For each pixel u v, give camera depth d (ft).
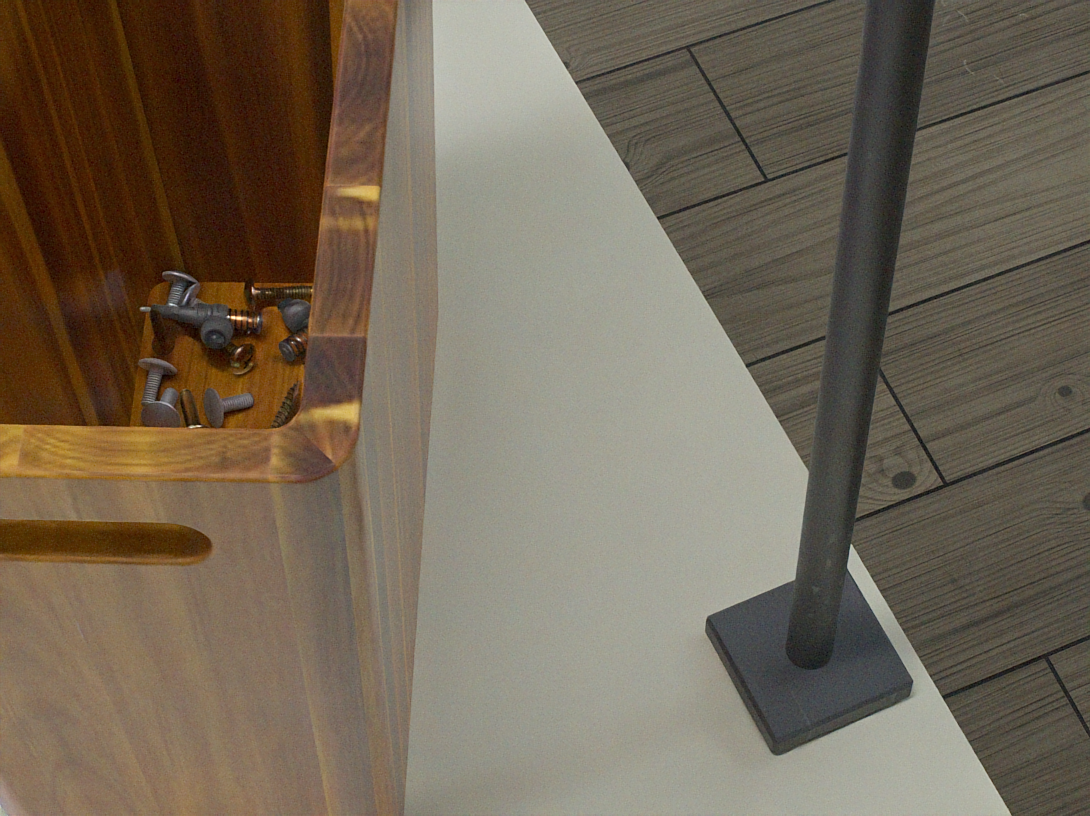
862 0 7.193
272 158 3.233
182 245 3.382
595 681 3.167
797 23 7.148
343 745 2.589
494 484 3.328
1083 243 6.704
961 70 7.043
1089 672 6.001
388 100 2.330
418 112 2.804
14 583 2.289
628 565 3.258
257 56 3.080
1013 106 6.968
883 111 2.231
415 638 3.195
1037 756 5.883
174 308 3.356
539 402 3.398
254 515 2.158
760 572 3.248
